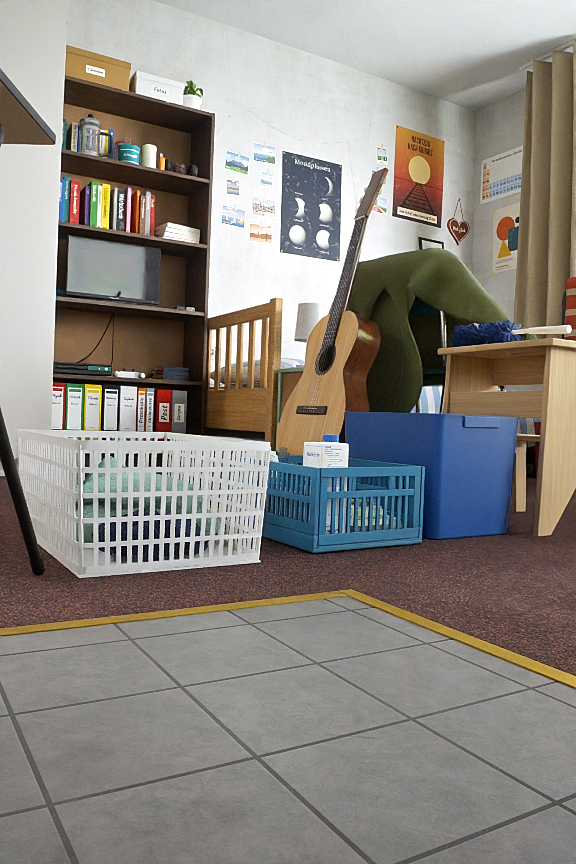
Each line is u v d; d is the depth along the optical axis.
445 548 1.543
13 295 2.753
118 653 0.798
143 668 0.755
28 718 0.618
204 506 1.259
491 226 4.646
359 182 4.297
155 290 3.442
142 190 3.585
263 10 3.657
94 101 3.339
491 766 0.560
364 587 1.160
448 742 0.602
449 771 0.551
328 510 1.467
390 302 2.249
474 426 1.672
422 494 1.576
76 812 0.474
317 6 3.603
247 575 1.218
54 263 2.828
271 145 3.978
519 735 0.619
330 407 2.108
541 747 0.596
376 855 0.439
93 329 3.484
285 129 4.020
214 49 3.777
